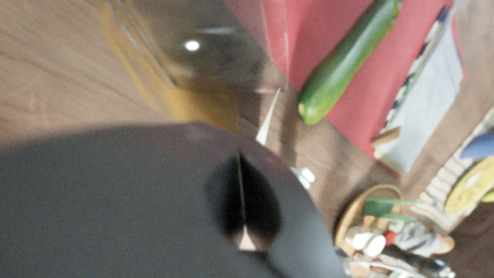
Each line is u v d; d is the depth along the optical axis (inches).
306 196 2.01
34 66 6.97
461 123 17.69
